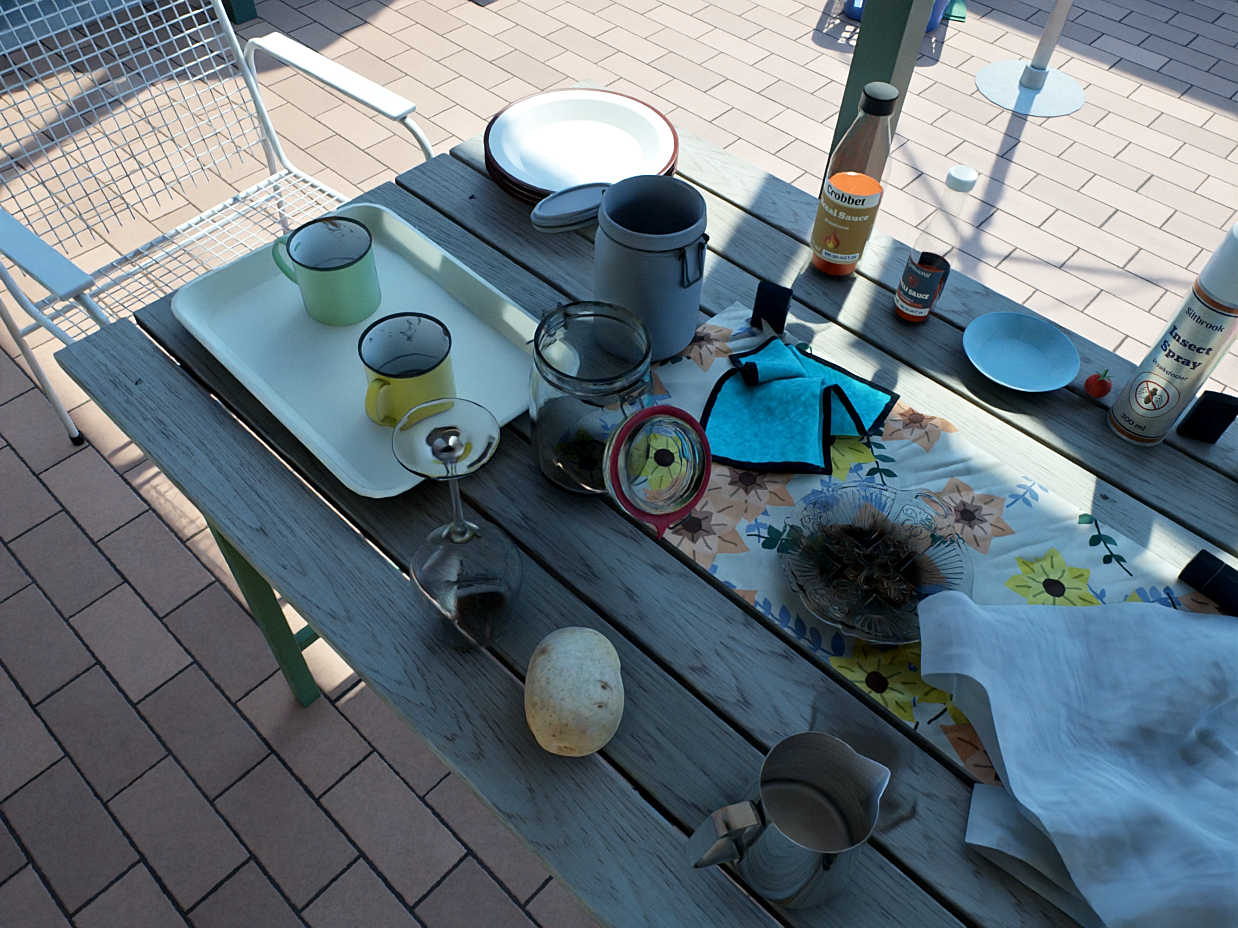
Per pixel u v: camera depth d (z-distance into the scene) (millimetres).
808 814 692
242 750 1467
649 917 645
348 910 1326
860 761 621
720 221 1141
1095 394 959
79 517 1735
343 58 2803
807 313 1040
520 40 2902
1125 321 2161
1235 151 2624
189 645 1578
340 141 2528
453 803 1425
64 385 1941
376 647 768
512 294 1046
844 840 680
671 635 783
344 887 1345
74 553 1685
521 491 873
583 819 686
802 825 686
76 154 2456
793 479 890
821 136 2611
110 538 1708
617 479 753
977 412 953
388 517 850
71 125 2540
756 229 1133
